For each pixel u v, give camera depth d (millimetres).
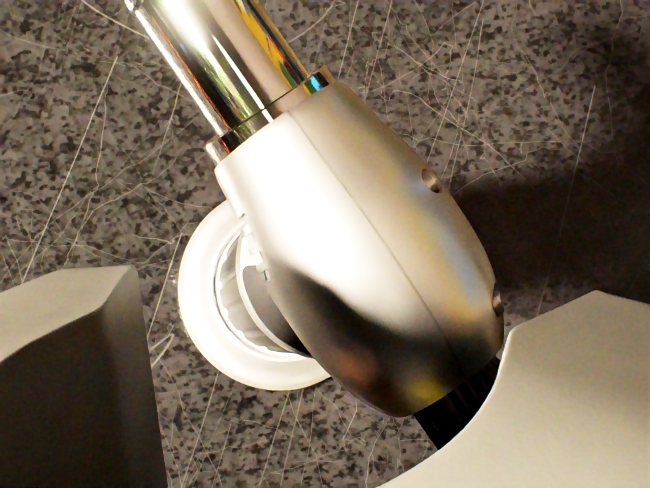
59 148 323
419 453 331
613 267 345
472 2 346
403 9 343
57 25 326
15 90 323
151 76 329
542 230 343
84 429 141
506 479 97
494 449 102
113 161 325
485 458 101
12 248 319
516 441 103
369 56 340
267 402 325
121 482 151
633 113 351
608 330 134
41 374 131
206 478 321
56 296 150
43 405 132
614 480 97
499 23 347
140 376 166
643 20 354
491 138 343
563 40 350
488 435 104
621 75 351
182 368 323
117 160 325
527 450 102
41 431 133
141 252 324
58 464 137
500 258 340
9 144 321
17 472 128
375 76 339
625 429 106
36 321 138
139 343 167
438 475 98
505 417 108
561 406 110
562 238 343
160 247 325
